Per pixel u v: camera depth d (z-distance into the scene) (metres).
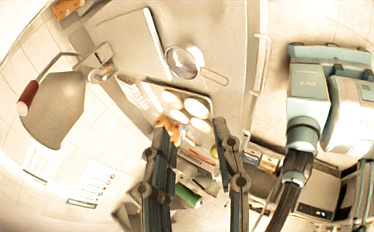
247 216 0.068
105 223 0.864
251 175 2.117
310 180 1.191
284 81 1.016
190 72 0.312
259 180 2.023
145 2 0.206
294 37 0.679
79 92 0.280
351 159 0.863
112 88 0.667
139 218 1.213
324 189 1.025
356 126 0.267
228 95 0.308
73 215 0.561
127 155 0.949
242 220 0.063
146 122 0.993
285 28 0.675
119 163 0.897
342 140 0.337
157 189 0.106
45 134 0.196
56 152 0.461
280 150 1.822
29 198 0.263
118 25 0.269
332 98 0.381
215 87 0.313
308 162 0.394
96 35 0.412
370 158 0.215
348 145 0.315
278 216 0.347
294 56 0.682
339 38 0.411
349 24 0.272
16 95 0.219
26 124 0.151
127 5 0.228
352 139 0.290
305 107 0.468
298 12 0.519
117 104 0.730
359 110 0.253
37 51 0.261
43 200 0.358
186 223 1.846
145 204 0.083
